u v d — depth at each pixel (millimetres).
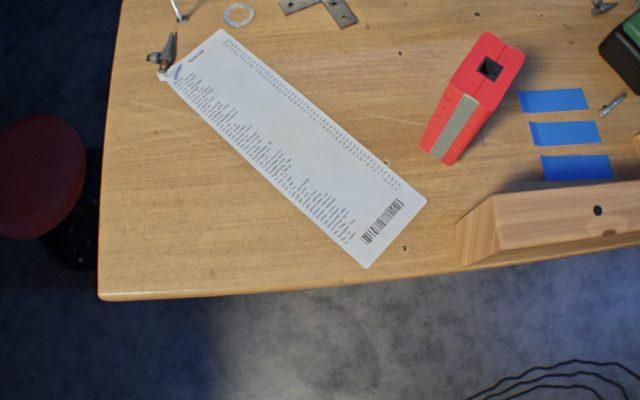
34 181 876
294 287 352
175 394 1151
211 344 1195
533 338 1193
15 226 848
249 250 358
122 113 395
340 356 1186
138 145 385
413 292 1237
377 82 403
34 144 901
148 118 393
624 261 1254
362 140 386
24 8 1563
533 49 416
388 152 382
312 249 358
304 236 361
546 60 413
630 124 393
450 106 283
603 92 403
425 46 415
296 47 414
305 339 1200
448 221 365
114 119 393
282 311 1223
